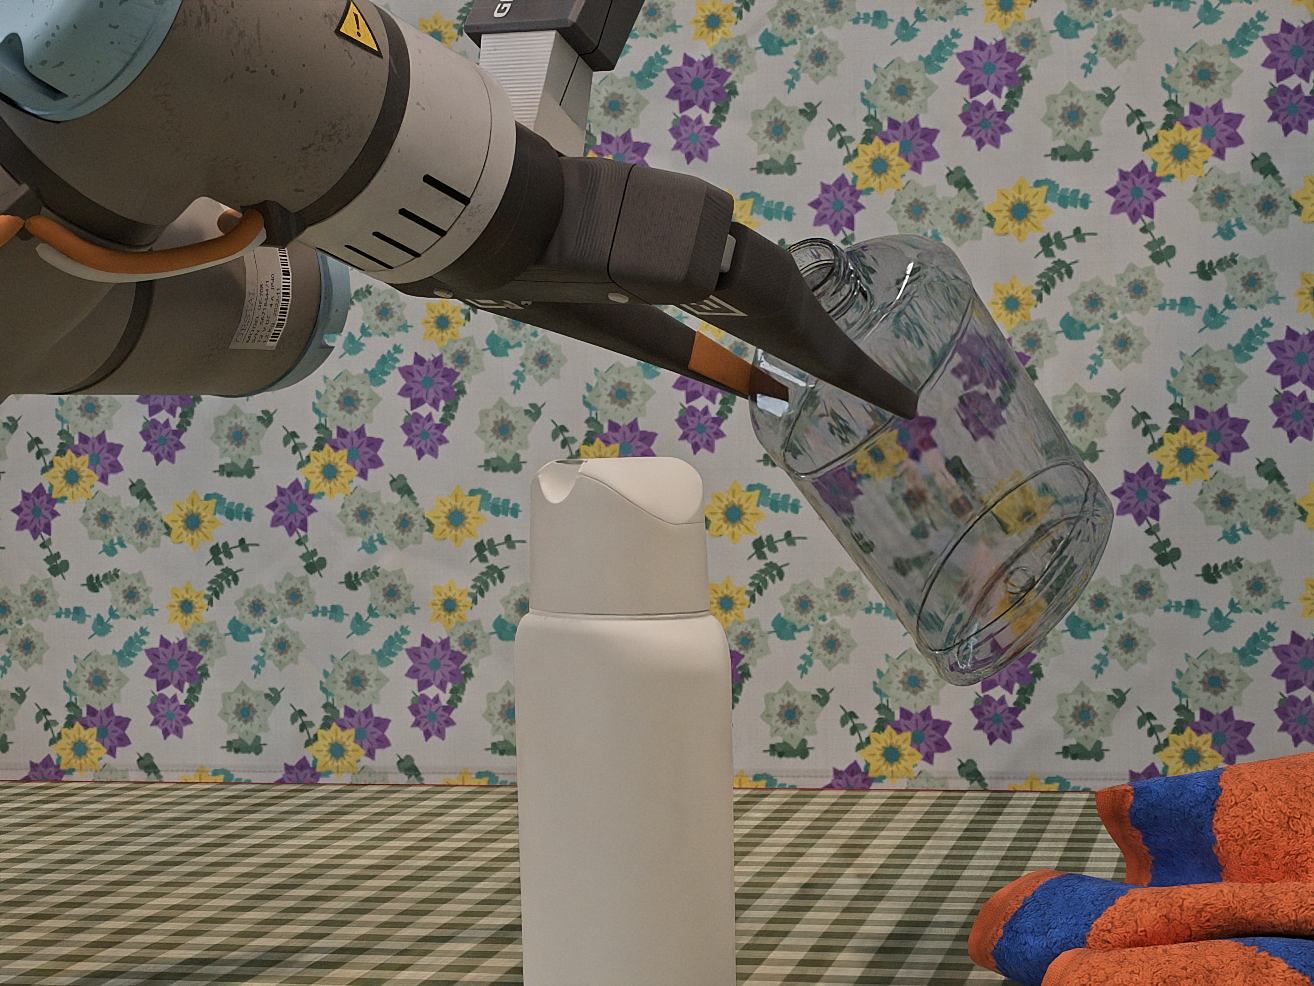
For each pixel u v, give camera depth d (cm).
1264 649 119.6
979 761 122.8
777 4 123.9
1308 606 119.1
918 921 91.2
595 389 126.5
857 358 79.0
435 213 65.6
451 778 128.9
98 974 85.5
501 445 127.7
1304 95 118.4
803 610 124.5
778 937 89.0
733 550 125.2
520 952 87.5
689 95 125.0
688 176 69.1
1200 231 119.7
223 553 131.3
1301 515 119.0
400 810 120.5
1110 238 120.6
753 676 125.2
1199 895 74.1
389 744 129.6
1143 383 120.5
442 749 128.9
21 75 58.1
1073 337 121.1
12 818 120.8
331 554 129.9
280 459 130.4
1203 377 119.8
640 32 125.4
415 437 128.7
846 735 124.2
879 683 123.8
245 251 63.8
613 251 68.8
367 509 129.4
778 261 71.0
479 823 116.0
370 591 129.5
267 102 60.7
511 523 127.7
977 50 121.7
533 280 70.7
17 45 58.1
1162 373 120.3
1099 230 120.7
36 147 60.0
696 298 69.1
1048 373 121.5
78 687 133.4
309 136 62.0
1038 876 78.0
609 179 69.2
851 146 123.3
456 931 91.4
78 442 132.9
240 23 59.5
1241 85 119.0
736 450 125.0
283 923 93.6
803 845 108.0
